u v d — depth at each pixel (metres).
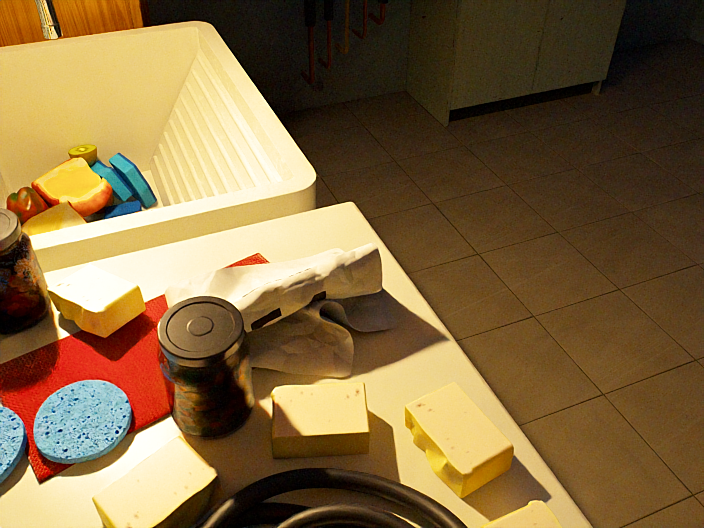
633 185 2.435
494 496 0.540
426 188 2.413
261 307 0.623
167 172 1.322
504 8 2.511
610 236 2.200
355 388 0.585
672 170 2.514
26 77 1.230
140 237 0.810
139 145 1.392
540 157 2.582
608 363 1.777
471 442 0.543
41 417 0.579
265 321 0.633
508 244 2.166
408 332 0.680
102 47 1.251
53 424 0.575
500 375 1.743
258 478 0.552
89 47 1.242
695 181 2.457
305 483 0.528
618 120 2.814
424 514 0.512
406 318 0.696
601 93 3.009
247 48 2.620
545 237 2.195
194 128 1.253
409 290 0.729
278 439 0.548
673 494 1.484
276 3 2.558
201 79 1.273
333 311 0.668
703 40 3.437
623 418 1.640
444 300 1.961
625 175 2.486
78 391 0.600
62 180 1.255
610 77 3.137
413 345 0.667
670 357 1.794
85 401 0.593
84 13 1.288
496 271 2.063
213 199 0.843
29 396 0.611
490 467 0.535
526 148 2.634
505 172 2.498
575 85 2.949
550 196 2.378
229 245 0.788
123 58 1.277
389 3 2.739
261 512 0.512
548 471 0.558
